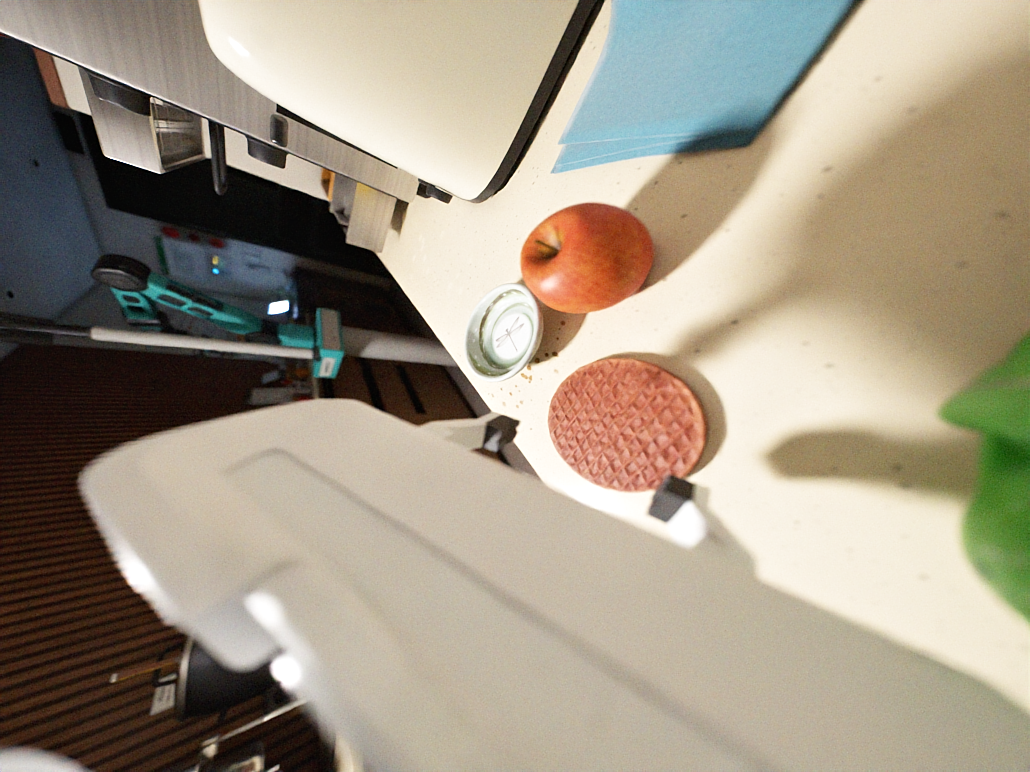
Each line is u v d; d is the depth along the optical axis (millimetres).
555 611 55
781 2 113
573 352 198
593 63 194
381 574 60
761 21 118
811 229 111
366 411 119
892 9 98
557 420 198
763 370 120
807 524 109
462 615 55
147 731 873
